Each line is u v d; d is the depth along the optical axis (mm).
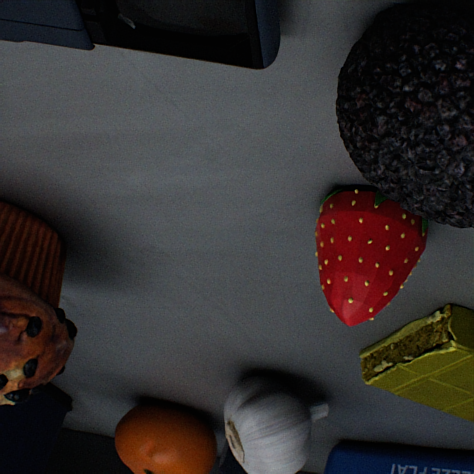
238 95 257
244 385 472
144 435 578
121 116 285
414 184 193
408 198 199
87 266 413
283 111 258
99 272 416
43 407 641
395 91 188
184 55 222
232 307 408
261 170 291
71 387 641
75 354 557
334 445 582
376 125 193
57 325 359
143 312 449
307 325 403
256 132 272
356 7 211
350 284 274
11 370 351
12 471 616
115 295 438
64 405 661
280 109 257
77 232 381
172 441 575
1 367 348
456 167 186
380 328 383
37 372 361
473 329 338
